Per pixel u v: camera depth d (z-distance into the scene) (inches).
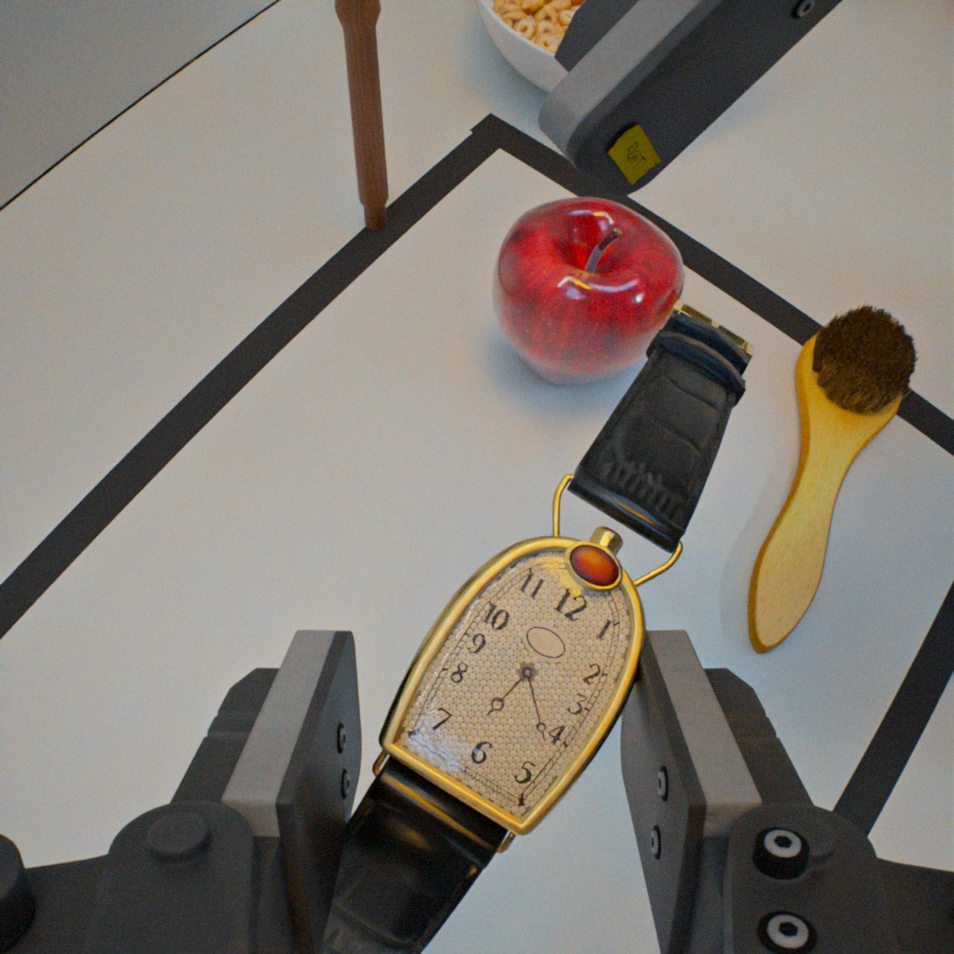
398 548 13.99
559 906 11.97
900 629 13.75
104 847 11.98
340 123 17.54
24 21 14.16
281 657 13.23
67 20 14.90
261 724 3.32
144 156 17.07
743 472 14.75
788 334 15.89
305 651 3.90
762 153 17.73
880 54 19.36
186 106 17.66
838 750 12.95
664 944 3.12
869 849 2.49
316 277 15.96
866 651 13.59
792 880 2.38
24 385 14.89
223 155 17.11
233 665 13.15
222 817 2.71
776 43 3.47
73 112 16.46
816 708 13.21
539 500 14.41
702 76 3.36
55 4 14.45
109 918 2.25
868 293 16.40
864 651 13.59
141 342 15.31
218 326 15.49
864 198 17.40
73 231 16.26
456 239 16.42
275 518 14.11
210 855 2.53
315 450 14.60
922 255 16.88
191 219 16.43
